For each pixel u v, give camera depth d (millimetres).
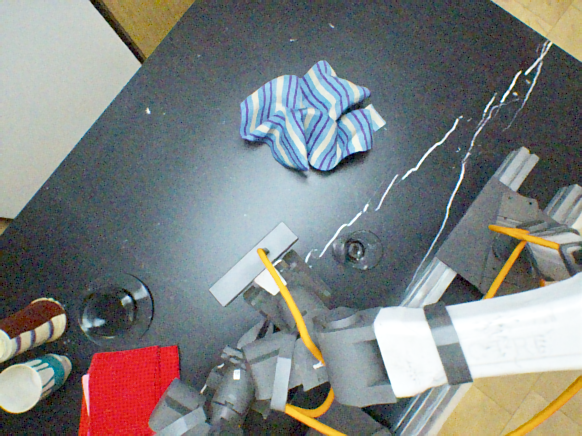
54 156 978
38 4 686
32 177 961
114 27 943
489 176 690
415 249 678
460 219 683
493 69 708
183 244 680
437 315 268
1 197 916
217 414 459
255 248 399
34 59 750
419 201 686
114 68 954
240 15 720
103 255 679
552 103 702
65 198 688
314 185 689
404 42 714
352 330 286
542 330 231
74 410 654
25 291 673
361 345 287
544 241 339
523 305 246
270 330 531
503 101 703
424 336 264
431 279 633
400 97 704
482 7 720
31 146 891
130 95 706
